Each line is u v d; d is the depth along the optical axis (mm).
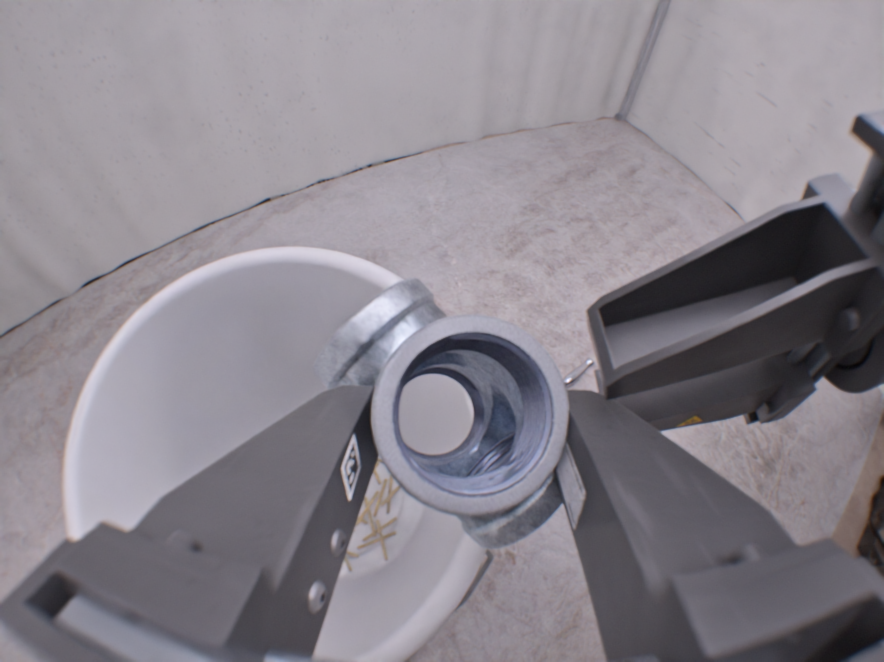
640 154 883
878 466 1191
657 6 675
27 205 383
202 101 464
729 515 53
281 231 647
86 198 455
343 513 77
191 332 268
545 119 879
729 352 77
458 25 575
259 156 612
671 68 768
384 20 508
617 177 806
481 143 831
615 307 97
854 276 52
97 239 521
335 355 112
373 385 112
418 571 218
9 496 336
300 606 50
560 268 634
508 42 650
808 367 97
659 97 852
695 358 79
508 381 122
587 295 607
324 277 270
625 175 815
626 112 964
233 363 324
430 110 717
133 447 226
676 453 74
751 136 664
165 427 266
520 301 591
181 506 57
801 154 568
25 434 394
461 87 701
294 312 308
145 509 215
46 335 496
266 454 76
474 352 120
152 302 231
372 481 430
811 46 427
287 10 422
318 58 511
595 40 720
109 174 451
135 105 404
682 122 824
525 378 106
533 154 822
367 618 194
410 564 268
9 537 303
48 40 248
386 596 226
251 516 57
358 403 100
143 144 458
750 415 140
